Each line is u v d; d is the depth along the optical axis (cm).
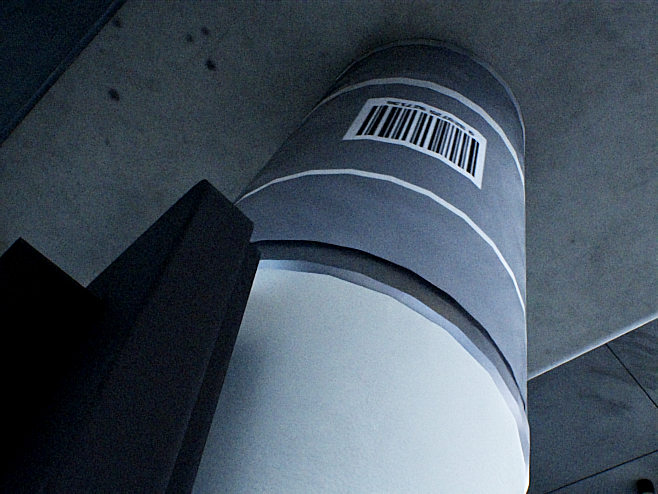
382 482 5.3
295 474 5.1
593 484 140.7
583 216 17.9
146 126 19.7
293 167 10.2
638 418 130.8
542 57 16.3
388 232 8.2
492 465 6.5
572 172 17.5
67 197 21.5
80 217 21.7
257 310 6.7
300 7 17.1
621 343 124.1
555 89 16.6
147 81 19.0
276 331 6.4
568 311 19.3
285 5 17.2
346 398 5.8
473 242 9.1
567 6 15.7
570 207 17.9
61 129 20.4
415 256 8.0
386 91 12.9
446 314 7.3
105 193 21.1
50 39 15.5
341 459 5.3
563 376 130.2
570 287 19.0
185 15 17.9
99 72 19.2
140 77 19.0
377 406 5.9
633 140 16.8
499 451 6.8
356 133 10.9
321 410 5.7
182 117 19.3
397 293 7.2
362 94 12.9
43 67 17.0
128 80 19.1
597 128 16.8
